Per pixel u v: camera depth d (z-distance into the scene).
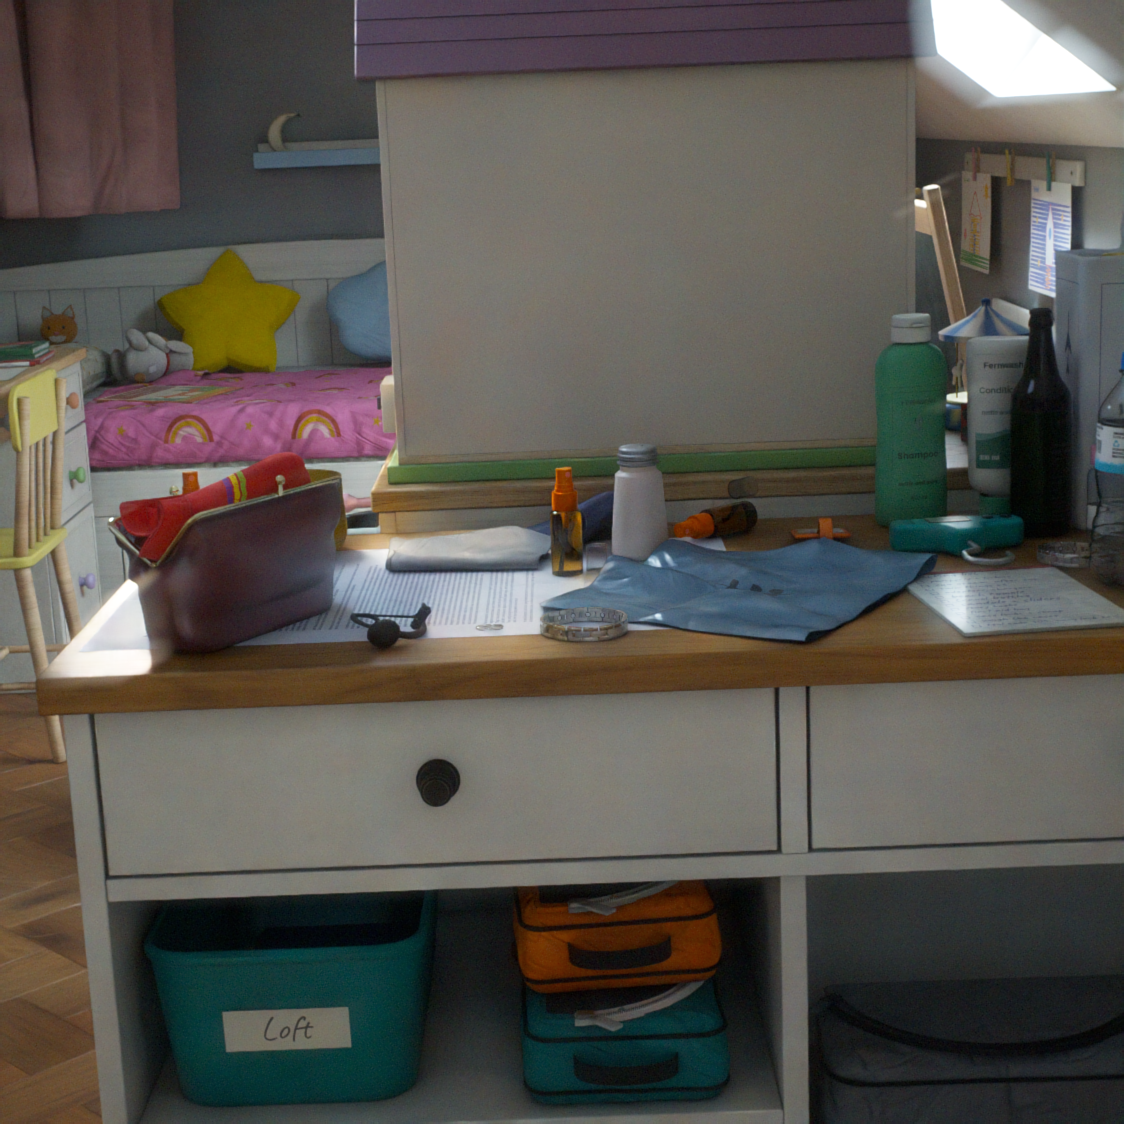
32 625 3.714
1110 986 1.925
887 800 1.635
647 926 1.739
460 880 1.649
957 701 1.616
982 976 2.192
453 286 2.095
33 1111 2.419
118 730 1.620
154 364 5.081
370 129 5.390
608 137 2.061
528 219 2.080
